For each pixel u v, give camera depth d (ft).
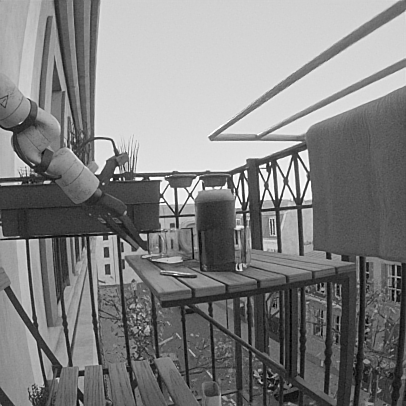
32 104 1.840
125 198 3.225
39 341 2.597
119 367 2.634
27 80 4.971
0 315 3.161
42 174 2.067
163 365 2.679
